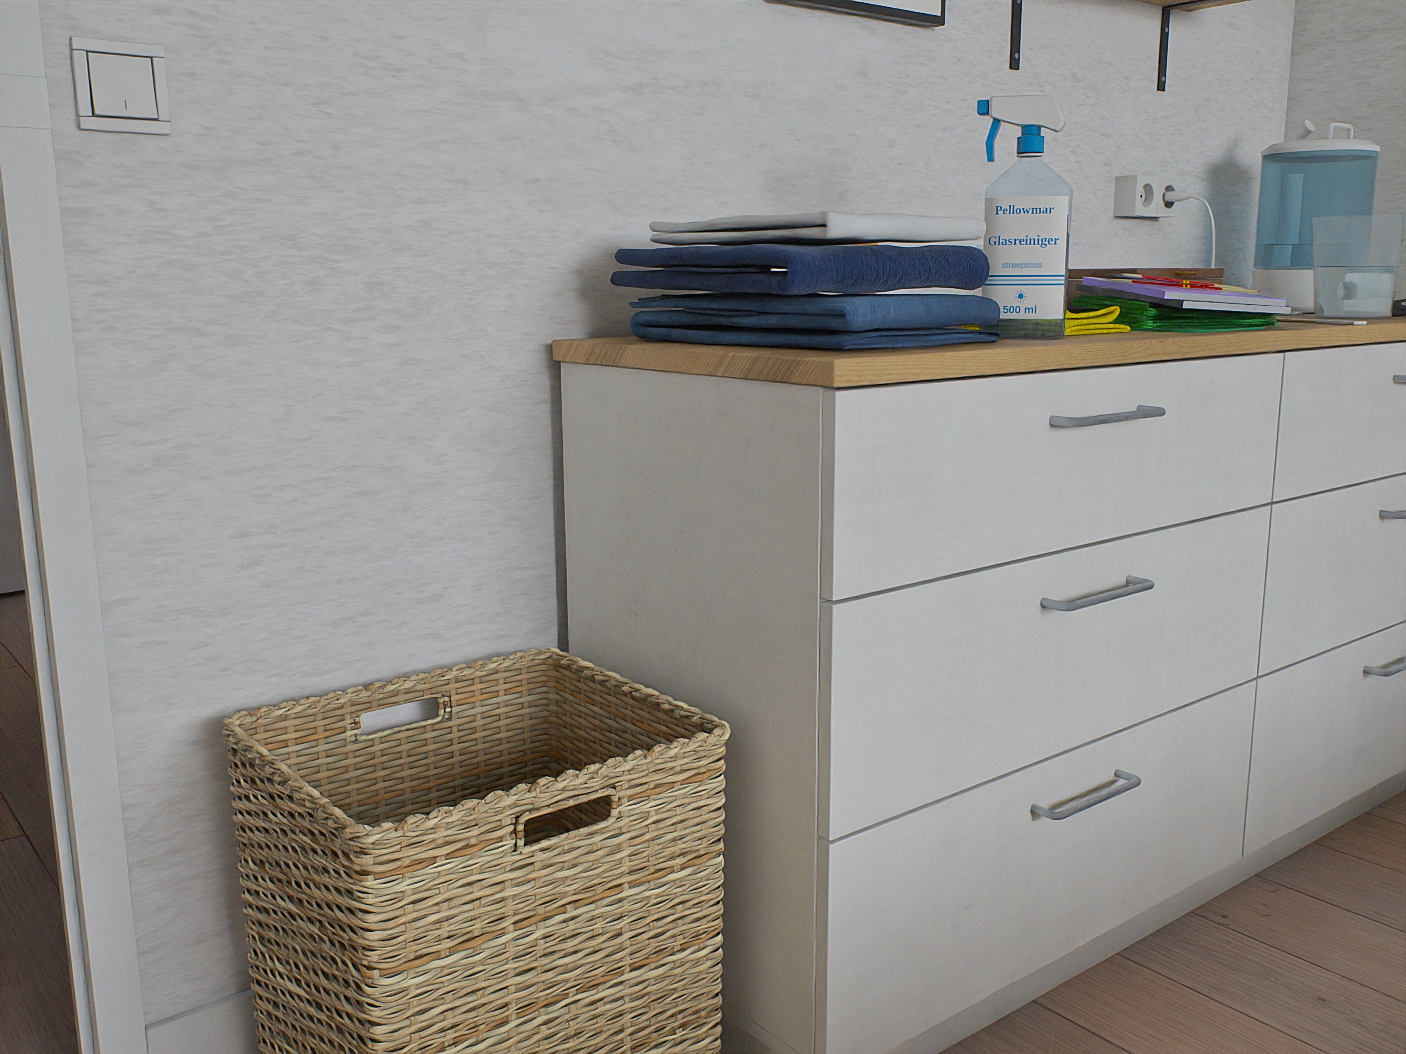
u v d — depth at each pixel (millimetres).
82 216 1178
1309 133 2195
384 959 1052
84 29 1156
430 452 1435
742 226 1313
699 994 1285
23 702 2708
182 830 1324
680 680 1379
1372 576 1877
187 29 1210
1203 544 1565
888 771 1258
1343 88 2365
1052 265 1405
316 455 1353
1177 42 2200
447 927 1074
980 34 1890
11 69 1117
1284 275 2168
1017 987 1553
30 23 1120
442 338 1423
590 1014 1196
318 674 1392
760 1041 1381
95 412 1211
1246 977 1628
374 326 1371
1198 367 1497
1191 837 1658
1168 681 1563
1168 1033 1509
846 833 1233
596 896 1176
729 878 1354
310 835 1105
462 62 1388
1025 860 1430
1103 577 1441
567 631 1590
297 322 1318
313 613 1378
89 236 1184
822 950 1250
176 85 1211
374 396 1383
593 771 1142
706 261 1305
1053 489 1357
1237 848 1742
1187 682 1592
